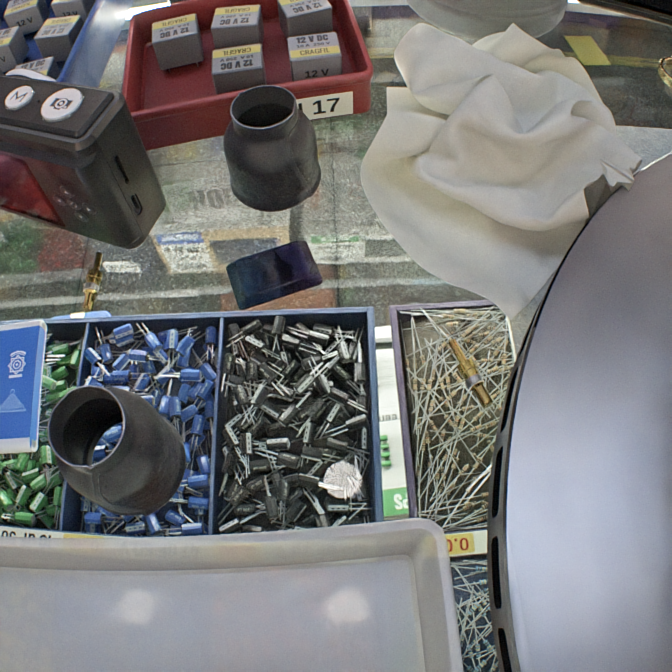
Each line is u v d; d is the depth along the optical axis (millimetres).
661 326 152
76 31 233
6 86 162
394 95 225
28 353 174
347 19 225
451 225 193
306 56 207
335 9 248
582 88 201
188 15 225
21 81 162
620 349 149
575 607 121
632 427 140
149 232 196
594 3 253
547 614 121
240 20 220
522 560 127
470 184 190
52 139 151
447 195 201
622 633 117
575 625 119
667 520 128
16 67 218
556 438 139
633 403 142
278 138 178
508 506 133
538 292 181
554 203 179
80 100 154
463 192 182
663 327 152
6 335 177
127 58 215
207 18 241
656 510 130
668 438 138
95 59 230
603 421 141
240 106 183
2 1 260
